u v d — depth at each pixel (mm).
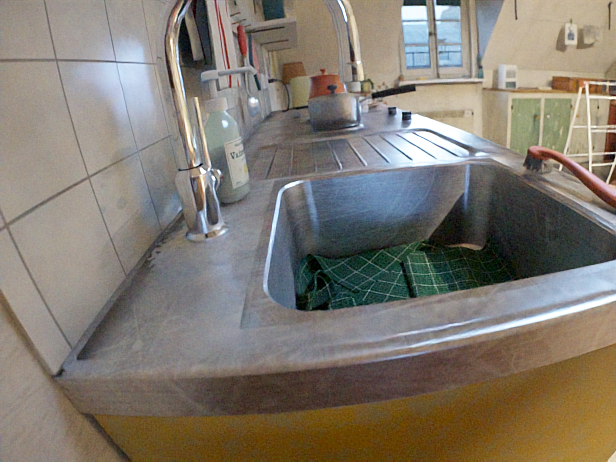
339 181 540
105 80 297
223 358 204
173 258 344
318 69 3309
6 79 170
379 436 232
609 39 2835
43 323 195
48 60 211
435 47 3317
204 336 227
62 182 232
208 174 355
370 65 3312
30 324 183
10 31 167
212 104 431
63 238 229
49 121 217
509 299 218
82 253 251
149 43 400
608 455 318
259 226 390
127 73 343
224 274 301
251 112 1013
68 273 231
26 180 193
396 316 222
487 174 520
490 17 2862
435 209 561
